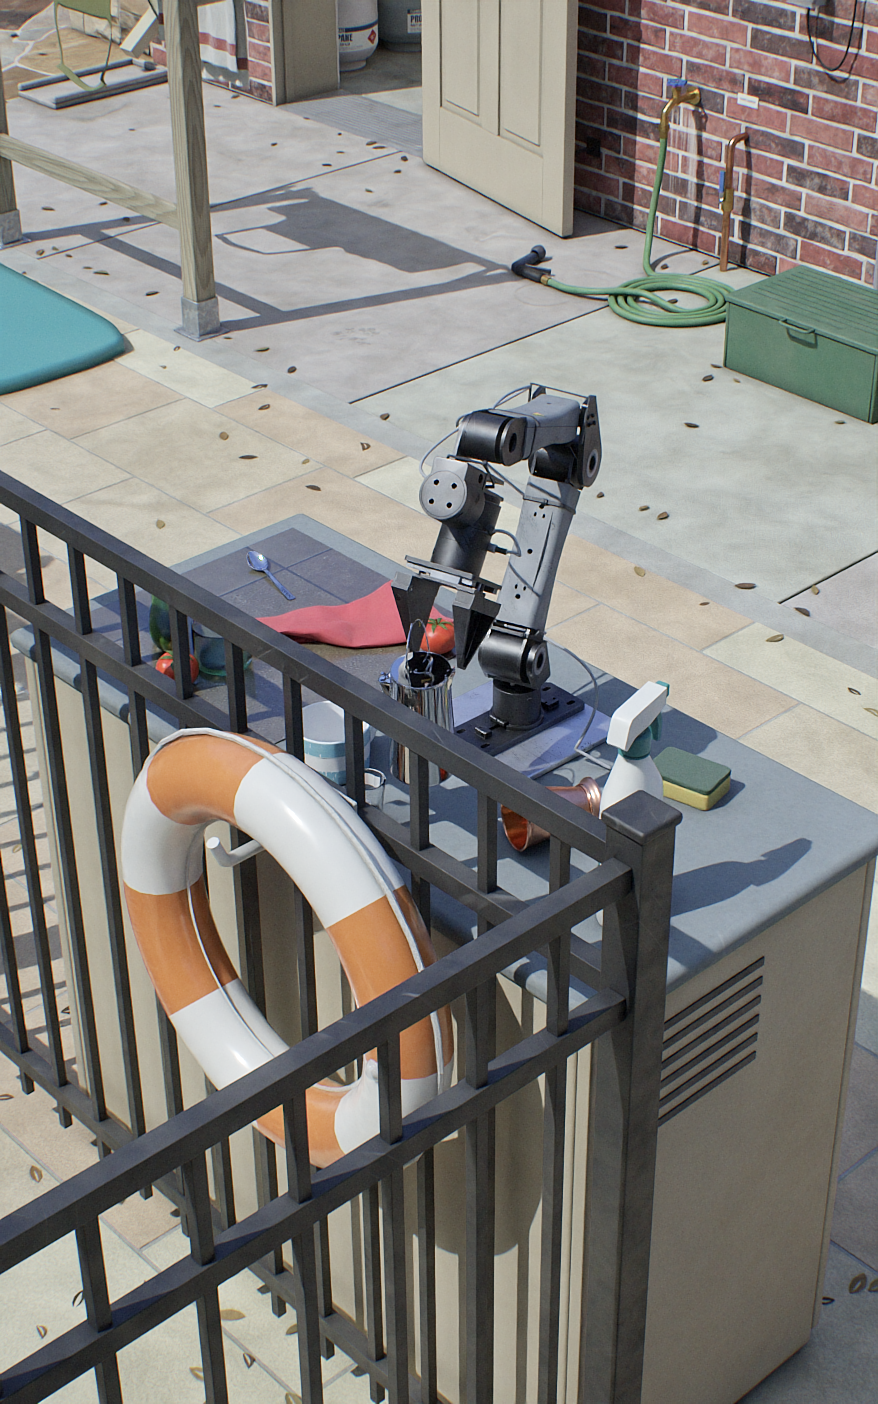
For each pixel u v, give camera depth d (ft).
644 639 16.338
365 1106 8.257
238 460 18.920
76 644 9.436
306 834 7.944
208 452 19.056
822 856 8.763
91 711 9.607
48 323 21.188
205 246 20.850
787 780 9.222
